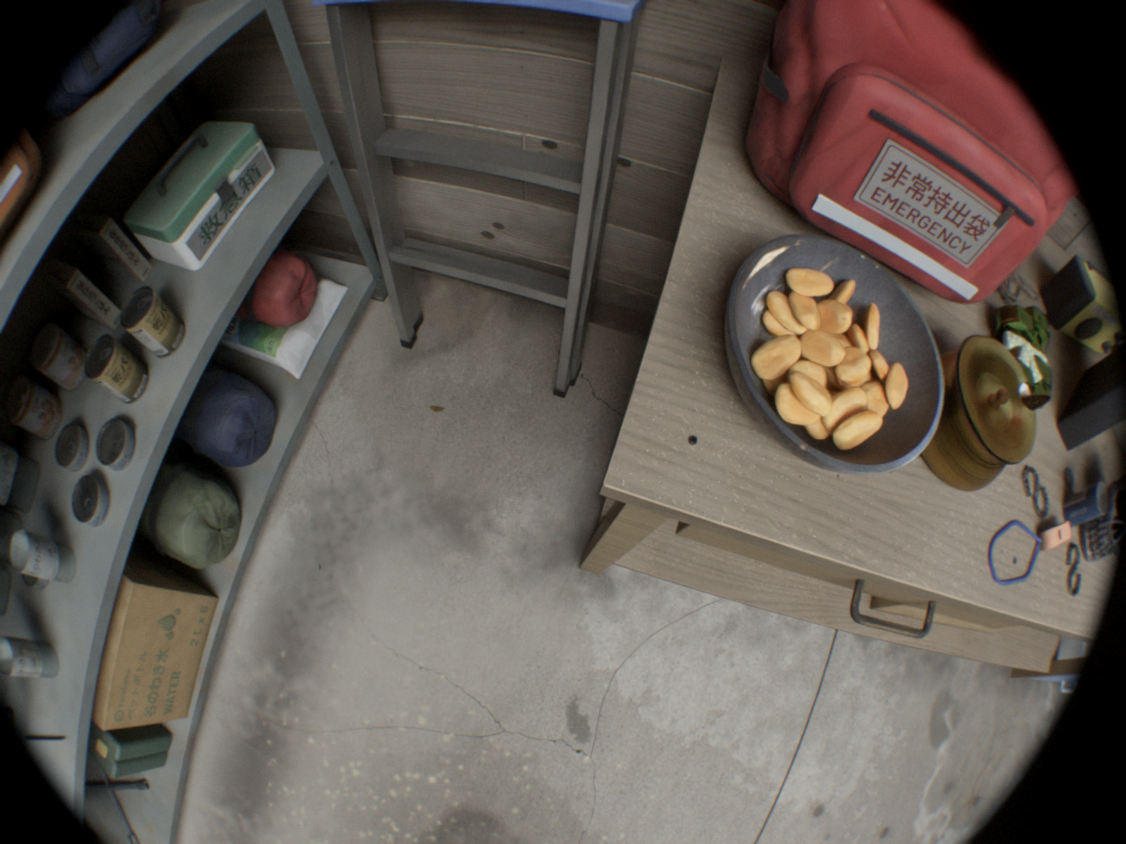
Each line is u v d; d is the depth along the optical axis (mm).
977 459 310
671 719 1011
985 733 909
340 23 541
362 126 725
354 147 758
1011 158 228
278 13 544
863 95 254
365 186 835
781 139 366
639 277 1082
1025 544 332
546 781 971
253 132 752
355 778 966
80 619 595
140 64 455
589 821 936
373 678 1046
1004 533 338
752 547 427
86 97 431
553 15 571
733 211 439
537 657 1063
